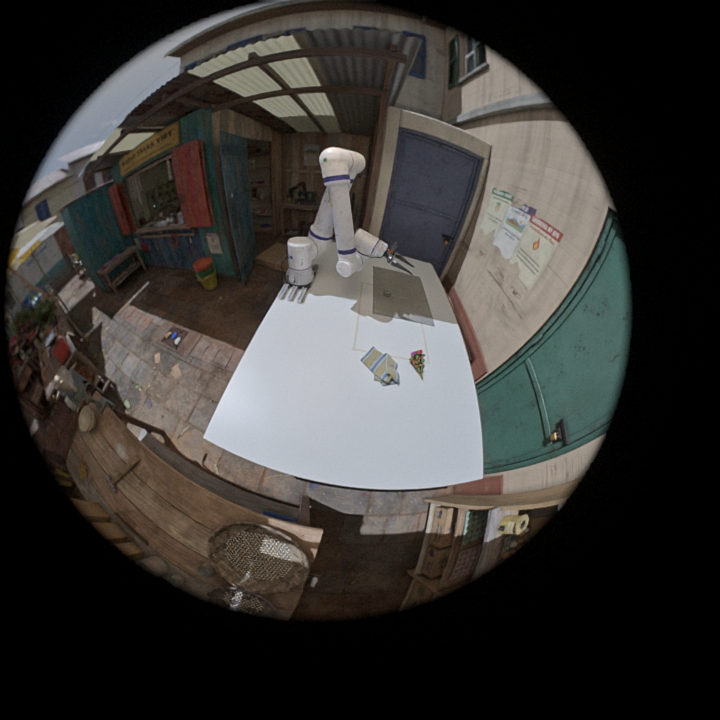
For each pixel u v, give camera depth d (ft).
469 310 4.844
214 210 6.229
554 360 1.502
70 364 1.967
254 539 0.919
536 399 1.689
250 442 1.895
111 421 1.452
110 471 0.839
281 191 11.096
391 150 4.142
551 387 1.399
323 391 2.506
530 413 1.707
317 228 3.571
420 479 1.517
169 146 4.032
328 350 3.021
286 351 2.962
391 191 5.214
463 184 4.193
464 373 2.668
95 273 6.099
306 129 7.539
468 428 1.930
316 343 3.110
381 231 6.351
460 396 2.355
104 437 1.201
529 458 1.150
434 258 6.546
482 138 2.961
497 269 3.576
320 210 3.280
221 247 7.533
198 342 5.765
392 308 3.819
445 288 6.601
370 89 2.490
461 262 5.577
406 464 1.706
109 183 4.853
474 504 1.252
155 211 9.457
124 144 2.955
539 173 1.345
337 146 8.426
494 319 3.573
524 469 1.066
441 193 4.739
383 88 2.328
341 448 1.925
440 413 2.191
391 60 1.054
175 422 3.681
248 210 7.740
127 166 4.366
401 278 4.699
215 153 4.587
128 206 6.228
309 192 10.147
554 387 1.322
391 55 0.930
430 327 3.477
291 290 3.922
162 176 8.654
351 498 2.824
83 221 4.073
